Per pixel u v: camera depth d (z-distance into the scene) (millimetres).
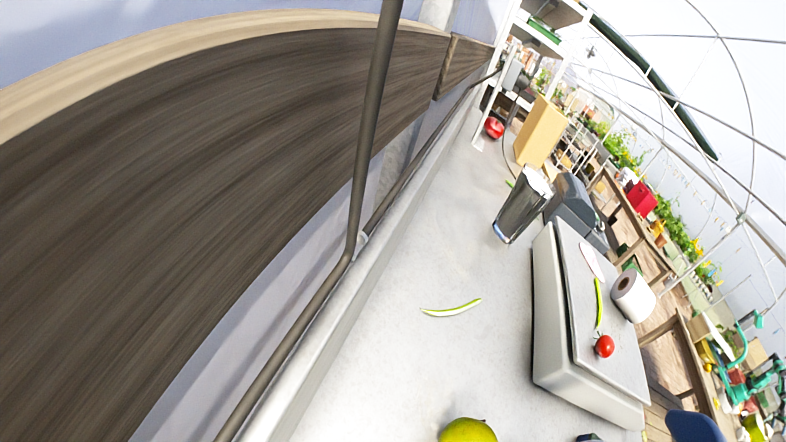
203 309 75
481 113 973
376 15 147
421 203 430
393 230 233
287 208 118
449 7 263
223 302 88
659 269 3558
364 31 109
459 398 232
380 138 214
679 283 3818
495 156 706
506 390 251
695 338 639
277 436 108
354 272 188
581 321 238
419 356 253
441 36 239
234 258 88
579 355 203
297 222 135
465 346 278
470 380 250
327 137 128
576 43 874
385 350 246
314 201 146
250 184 83
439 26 283
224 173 67
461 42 359
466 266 368
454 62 383
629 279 267
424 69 241
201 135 52
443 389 235
